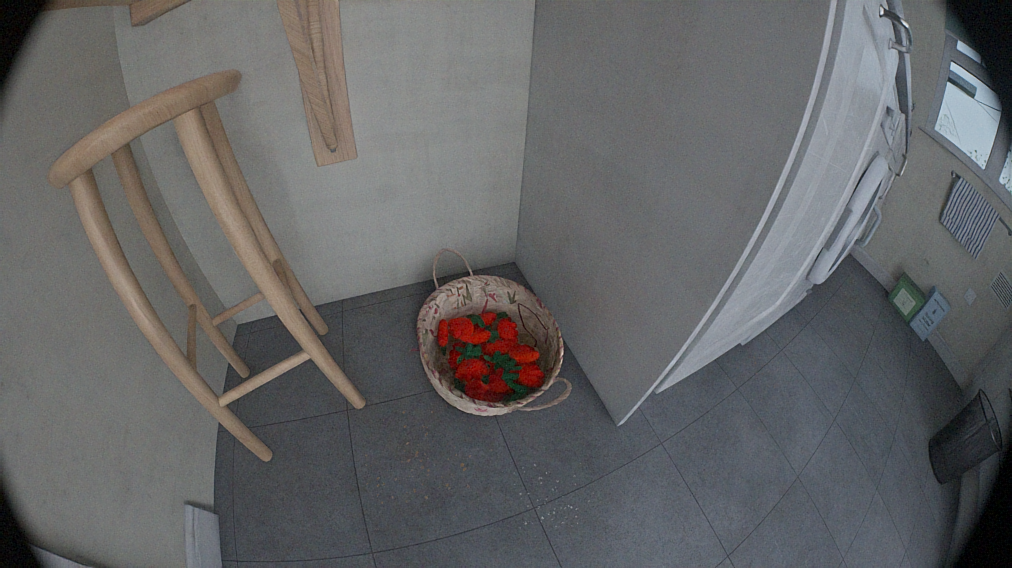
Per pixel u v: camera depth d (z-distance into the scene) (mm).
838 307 875
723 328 398
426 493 483
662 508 452
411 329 765
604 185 481
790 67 152
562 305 727
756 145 221
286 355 675
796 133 175
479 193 771
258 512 392
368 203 677
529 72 592
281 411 564
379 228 732
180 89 155
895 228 893
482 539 426
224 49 321
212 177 240
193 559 227
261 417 544
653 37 283
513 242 922
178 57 274
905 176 727
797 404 580
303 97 449
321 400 600
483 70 560
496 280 730
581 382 671
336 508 437
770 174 216
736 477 473
